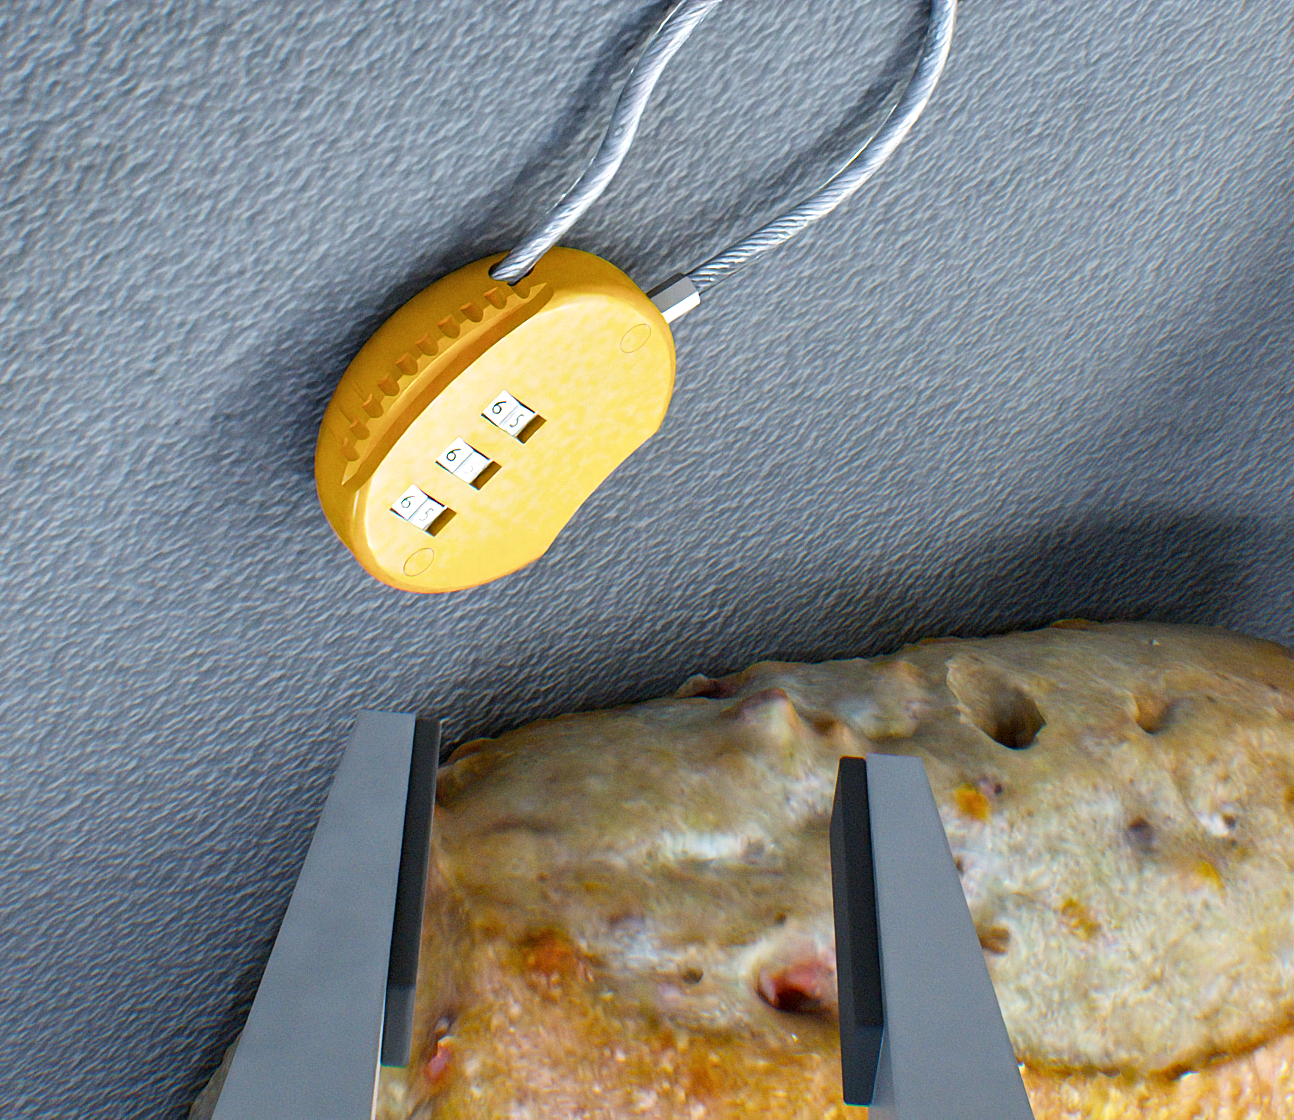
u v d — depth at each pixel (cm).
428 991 40.0
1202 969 43.2
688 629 44.3
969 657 45.1
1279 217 45.4
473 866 40.3
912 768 29.1
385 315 36.9
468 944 39.6
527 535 38.5
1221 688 46.2
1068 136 41.6
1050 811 43.1
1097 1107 41.6
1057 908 42.4
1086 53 40.6
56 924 41.1
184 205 34.1
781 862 41.2
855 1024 26.4
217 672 39.5
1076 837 43.1
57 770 39.1
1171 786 44.3
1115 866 43.1
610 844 40.6
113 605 37.7
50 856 40.1
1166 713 45.4
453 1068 39.5
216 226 34.6
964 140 40.5
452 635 41.5
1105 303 44.5
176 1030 44.1
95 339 34.7
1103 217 43.2
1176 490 48.8
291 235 35.2
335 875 27.1
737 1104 39.4
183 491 37.0
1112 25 40.5
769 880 40.9
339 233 35.6
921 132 39.9
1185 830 44.1
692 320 39.9
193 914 42.6
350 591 39.8
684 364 40.4
